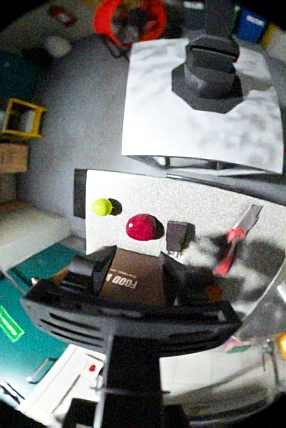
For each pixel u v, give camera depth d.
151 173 1.123
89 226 0.306
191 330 0.055
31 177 1.584
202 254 0.247
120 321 0.052
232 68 0.153
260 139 0.246
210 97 0.245
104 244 0.307
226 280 0.244
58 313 0.053
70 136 1.247
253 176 0.877
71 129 1.223
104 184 0.268
